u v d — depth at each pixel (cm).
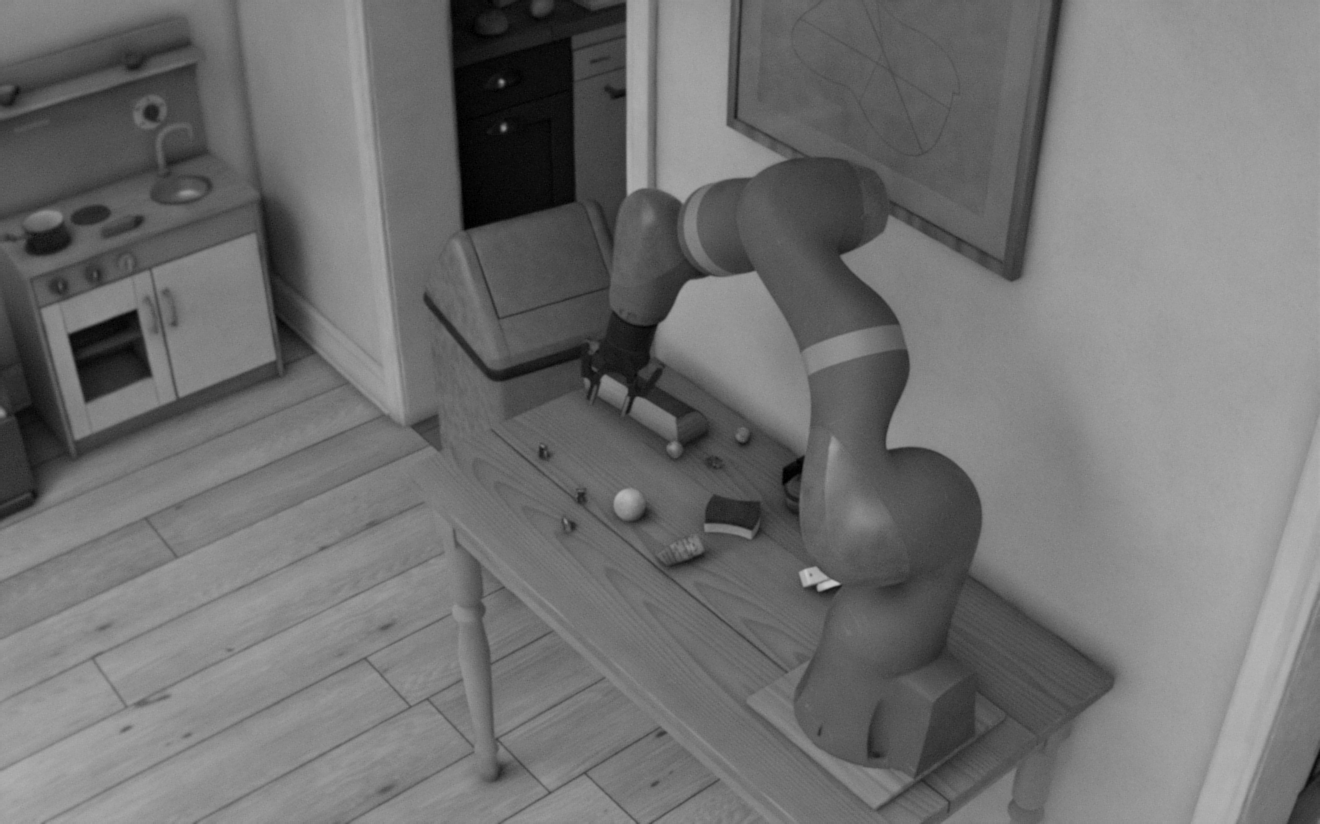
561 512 253.9
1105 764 248.9
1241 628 216.0
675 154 266.6
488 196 398.8
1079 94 199.3
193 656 322.1
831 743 215.5
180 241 363.8
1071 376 220.5
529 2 395.7
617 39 404.4
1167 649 228.3
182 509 359.7
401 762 306.4
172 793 291.9
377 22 330.3
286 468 376.4
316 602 340.1
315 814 293.0
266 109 387.3
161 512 358.0
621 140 423.2
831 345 197.9
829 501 194.3
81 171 363.5
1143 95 192.1
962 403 239.2
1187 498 213.8
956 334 234.1
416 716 316.8
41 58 341.7
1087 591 235.8
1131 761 244.1
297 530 358.5
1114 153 199.1
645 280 231.7
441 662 329.9
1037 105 202.3
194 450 378.0
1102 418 219.4
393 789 300.5
